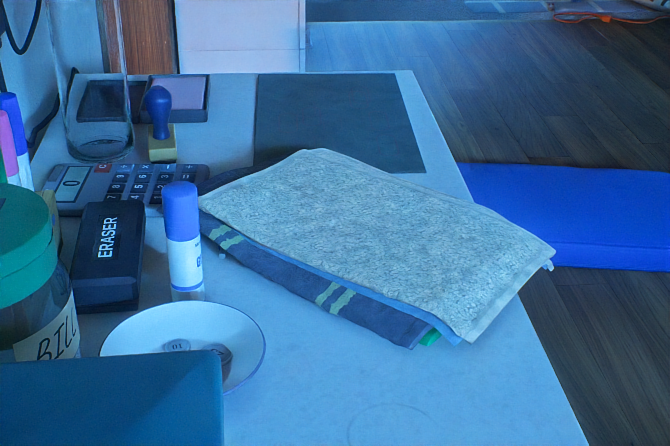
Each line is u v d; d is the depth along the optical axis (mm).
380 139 904
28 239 446
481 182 2243
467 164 2358
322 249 669
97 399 363
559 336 1839
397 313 618
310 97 1001
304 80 1047
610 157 2601
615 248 2027
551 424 545
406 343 597
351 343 612
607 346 1812
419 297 613
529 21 3766
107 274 629
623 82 3147
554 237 2035
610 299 1960
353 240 681
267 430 536
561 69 3254
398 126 933
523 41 3531
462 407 557
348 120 945
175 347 590
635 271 2062
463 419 547
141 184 784
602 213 2114
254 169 802
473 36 3577
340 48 3419
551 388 574
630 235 2040
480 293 627
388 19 3760
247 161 860
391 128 929
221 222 706
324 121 942
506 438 533
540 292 1980
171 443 342
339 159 827
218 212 697
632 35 3624
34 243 449
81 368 380
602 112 2901
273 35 2533
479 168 2322
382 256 661
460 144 2663
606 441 1572
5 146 605
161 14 2432
